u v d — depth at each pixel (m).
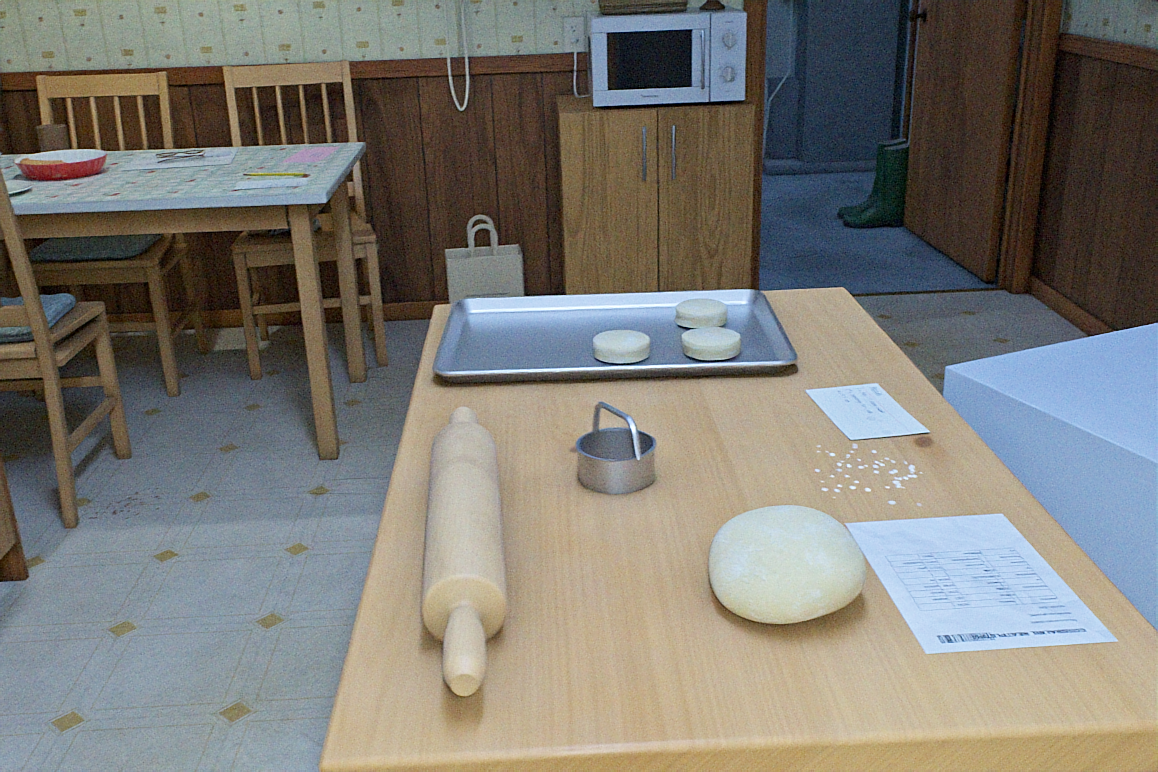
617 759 0.675
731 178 3.733
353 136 3.947
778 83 6.616
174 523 2.861
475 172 4.143
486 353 1.315
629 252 3.811
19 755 2.059
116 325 3.585
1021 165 4.217
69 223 2.925
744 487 0.981
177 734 2.094
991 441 1.253
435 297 4.310
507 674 0.744
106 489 3.056
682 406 1.152
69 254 3.493
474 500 0.856
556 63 4.005
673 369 1.213
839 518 0.924
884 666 0.738
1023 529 0.898
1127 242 3.645
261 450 3.256
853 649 0.757
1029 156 4.176
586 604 0.818
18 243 2.616
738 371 1.223
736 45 3.598
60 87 3.719
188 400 3.635
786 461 1.026
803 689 0.719
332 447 3.164
